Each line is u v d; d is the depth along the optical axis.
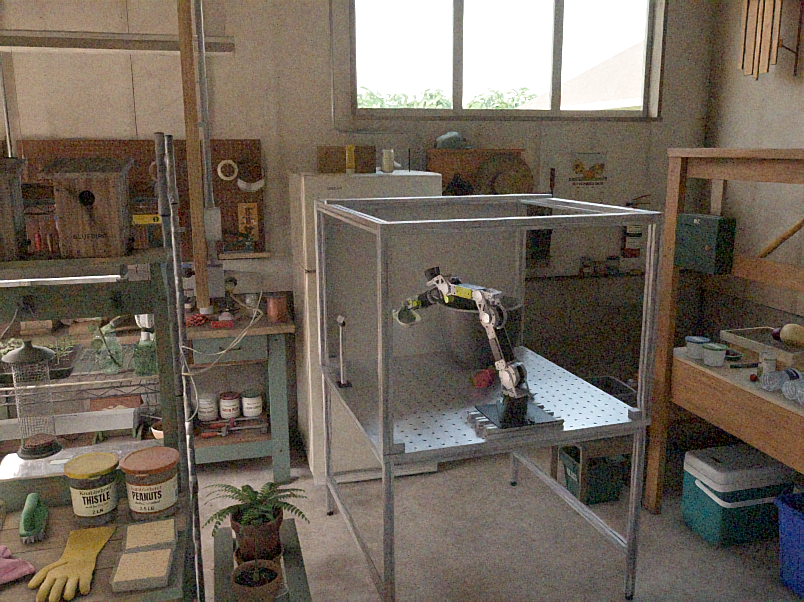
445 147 4.228
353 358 3.460
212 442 3.764
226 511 2.338
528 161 4.576
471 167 4.363
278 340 3.697
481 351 3.229
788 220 4.193
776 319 4.345
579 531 3.384
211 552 3.223
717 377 3.076
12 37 3.278
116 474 1.892
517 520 3.486
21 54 3.736
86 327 3.551
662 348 3.388
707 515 3.272
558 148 4.610
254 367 4.284
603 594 2.908
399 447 2.405
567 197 4.695
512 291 3.655
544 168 4.613
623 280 4.815
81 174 1.620
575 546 3.257
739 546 3.251
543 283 4.669
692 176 3.163
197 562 2.580
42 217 3.894
